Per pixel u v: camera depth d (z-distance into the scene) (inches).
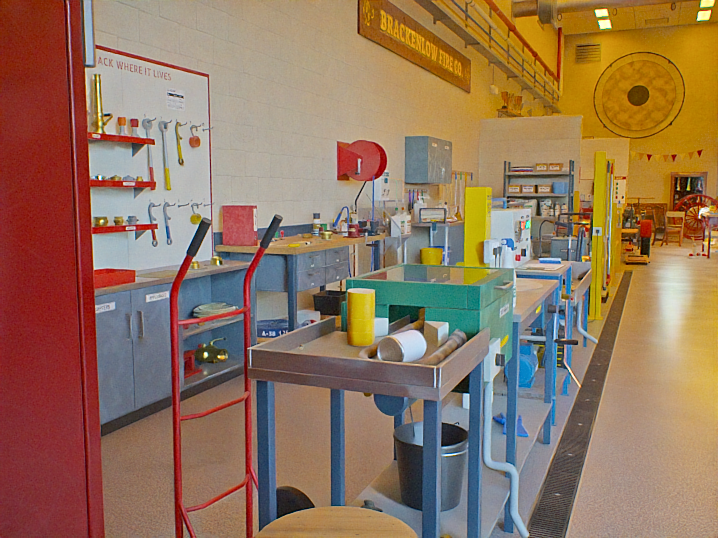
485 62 520.38
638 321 278.00
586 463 132.43
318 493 119.33
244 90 218.94
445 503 93.28
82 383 23.98
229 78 211.04
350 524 58.04
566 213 340.58
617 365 207.37
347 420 157.55
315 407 167.10
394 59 341.62
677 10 776.86
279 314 245.76
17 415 21.40
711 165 847.31
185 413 162.65
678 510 112.83
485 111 527.07
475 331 81.92
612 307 312.08
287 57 243.33
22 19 20.96
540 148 496.52
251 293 200.12
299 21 250.36
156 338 159.06
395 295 85.31
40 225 21.90
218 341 206.20
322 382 67.19
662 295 348.00
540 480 124.64
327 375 66.92
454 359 66.78
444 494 92.90
